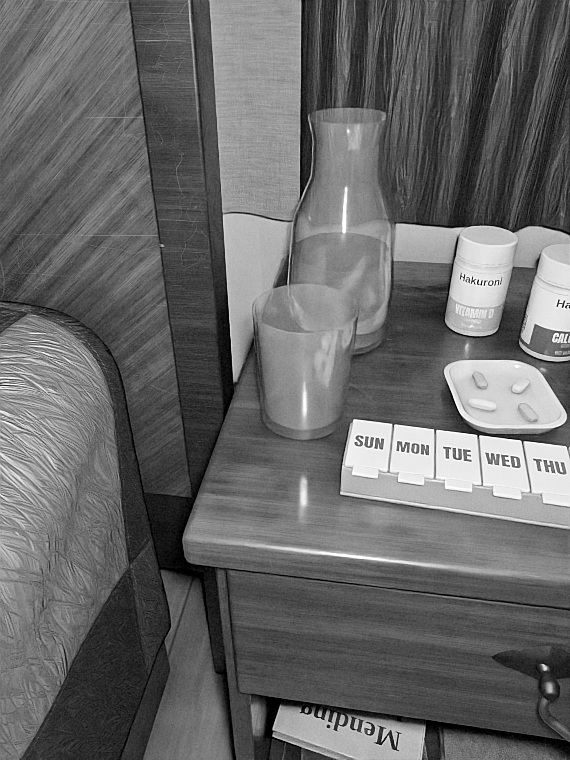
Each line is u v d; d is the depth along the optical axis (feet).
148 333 1.806
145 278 1.701
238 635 1.313
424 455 1.180
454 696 1.321
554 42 1.573
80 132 1.496
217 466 1.287
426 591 1.107
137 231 1.623
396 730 2.018
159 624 2.280
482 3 1.537
